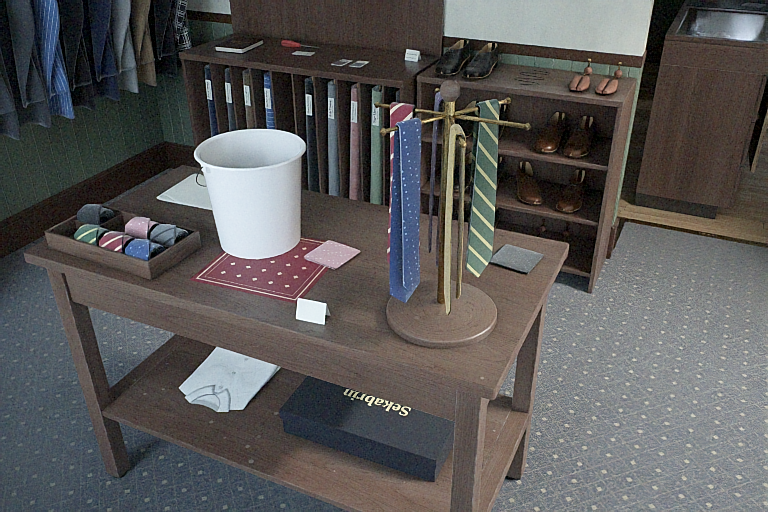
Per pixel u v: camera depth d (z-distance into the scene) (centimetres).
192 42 397.6
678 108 365.7
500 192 331.5
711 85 354.0
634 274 336.3
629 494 222.9
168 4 337.1
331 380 163.4
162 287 171.0
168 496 223.1
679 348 287.0
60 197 376.8
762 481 227.1
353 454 197.2
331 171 349.2
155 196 215.3
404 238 141.4
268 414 211.8
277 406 214.8
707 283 329.1
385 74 310.1
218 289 170.1
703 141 368.0
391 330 155.4
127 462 229.6
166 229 181.0
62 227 189.7
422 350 149.2
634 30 297.0
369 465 194.2
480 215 152.1
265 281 173.0
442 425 195.0
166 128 436.8
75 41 295.8
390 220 155.2
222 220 178.4
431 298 160.0
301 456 197.2
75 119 376.8
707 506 218.7
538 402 259.7
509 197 326.8
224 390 219.7
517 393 209.8
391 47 344.1
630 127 317.6
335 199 212.8
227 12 378.9
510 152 307.0
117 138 406.5
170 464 234.6
